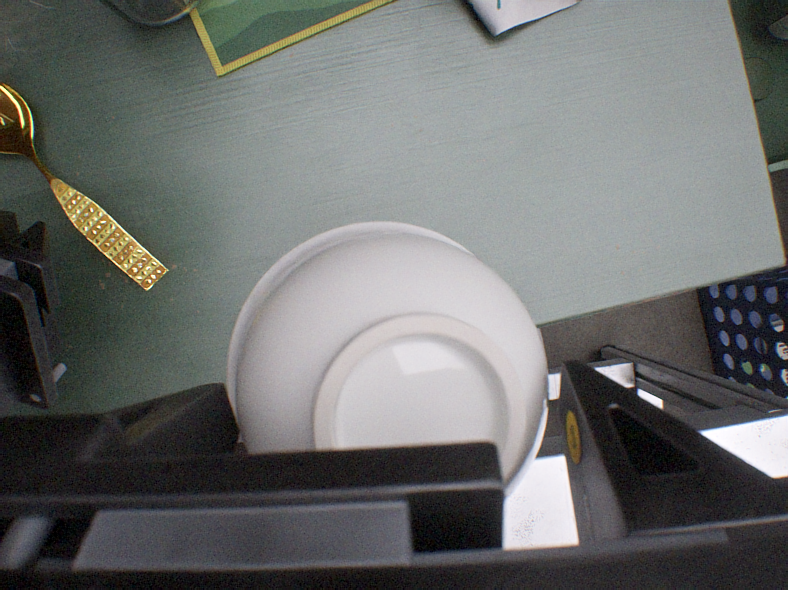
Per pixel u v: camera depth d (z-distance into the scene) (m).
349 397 0.109
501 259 0.317
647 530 0.084
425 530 0.070
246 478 0.070
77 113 0.304
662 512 0.087
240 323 0.155
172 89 0.306
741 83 0.319
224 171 0.309
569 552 0.065
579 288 0.319
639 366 0.760
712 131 0.319
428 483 0.067
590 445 0.104
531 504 0.471
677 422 0.103
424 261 0.122
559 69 0.314
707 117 0.319
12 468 0.074
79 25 0.302
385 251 0.124
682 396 0.658
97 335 0.309
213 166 0.308
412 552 0.072
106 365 0.310
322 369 0.110
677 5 0.316
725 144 0.320
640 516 0.087
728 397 0.557
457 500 0.067
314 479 0.069
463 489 0.066
